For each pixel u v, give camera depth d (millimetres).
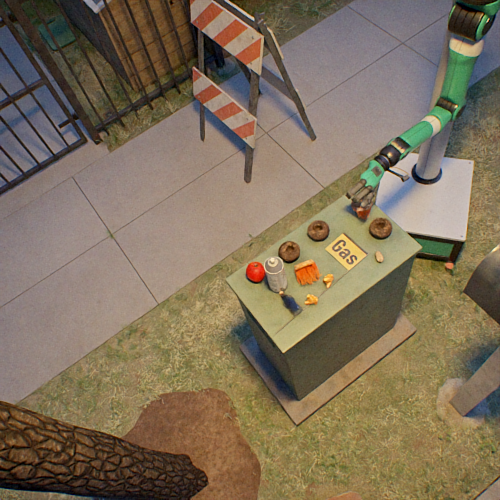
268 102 3509
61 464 1277
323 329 1851
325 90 3482
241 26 2455
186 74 3611
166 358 2732
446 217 2551
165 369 2702
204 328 2773
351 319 1984
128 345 2801
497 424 2333
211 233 3058
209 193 3206
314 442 2415
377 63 3531
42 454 1199
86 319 2903
